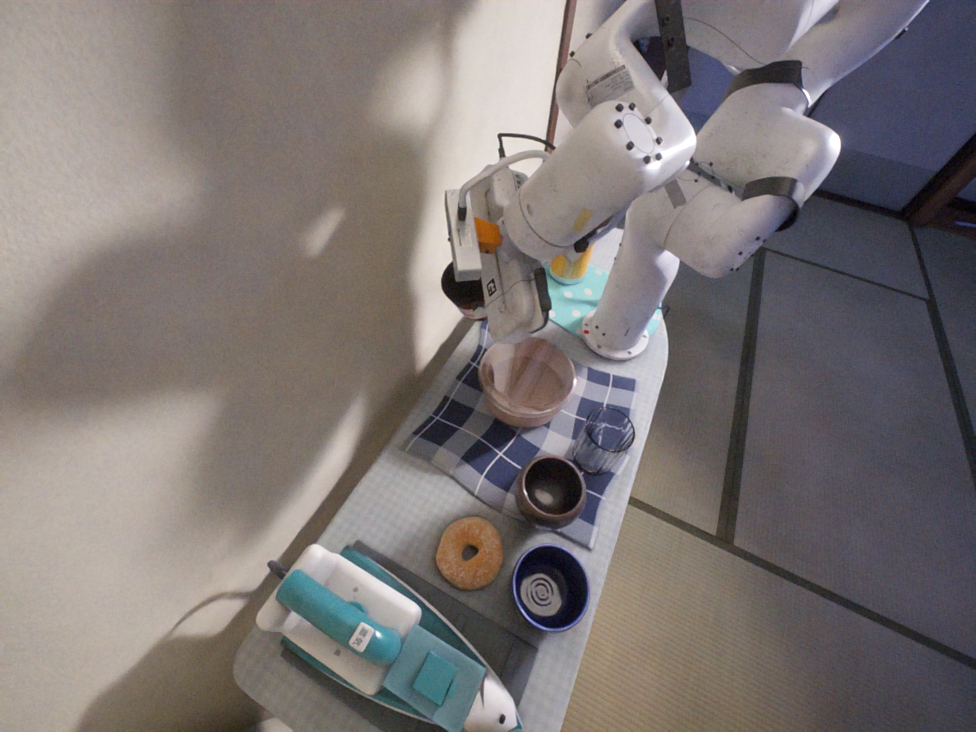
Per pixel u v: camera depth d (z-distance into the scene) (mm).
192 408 307
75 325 216
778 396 1644
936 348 1854
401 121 395
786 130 427
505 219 377
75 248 203
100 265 216
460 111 485
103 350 234
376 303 486
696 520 1322
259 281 317
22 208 179
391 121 382
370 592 408
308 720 402
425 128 435
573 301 792
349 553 473
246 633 510
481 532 497
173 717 436
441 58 411
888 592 1209
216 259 277
